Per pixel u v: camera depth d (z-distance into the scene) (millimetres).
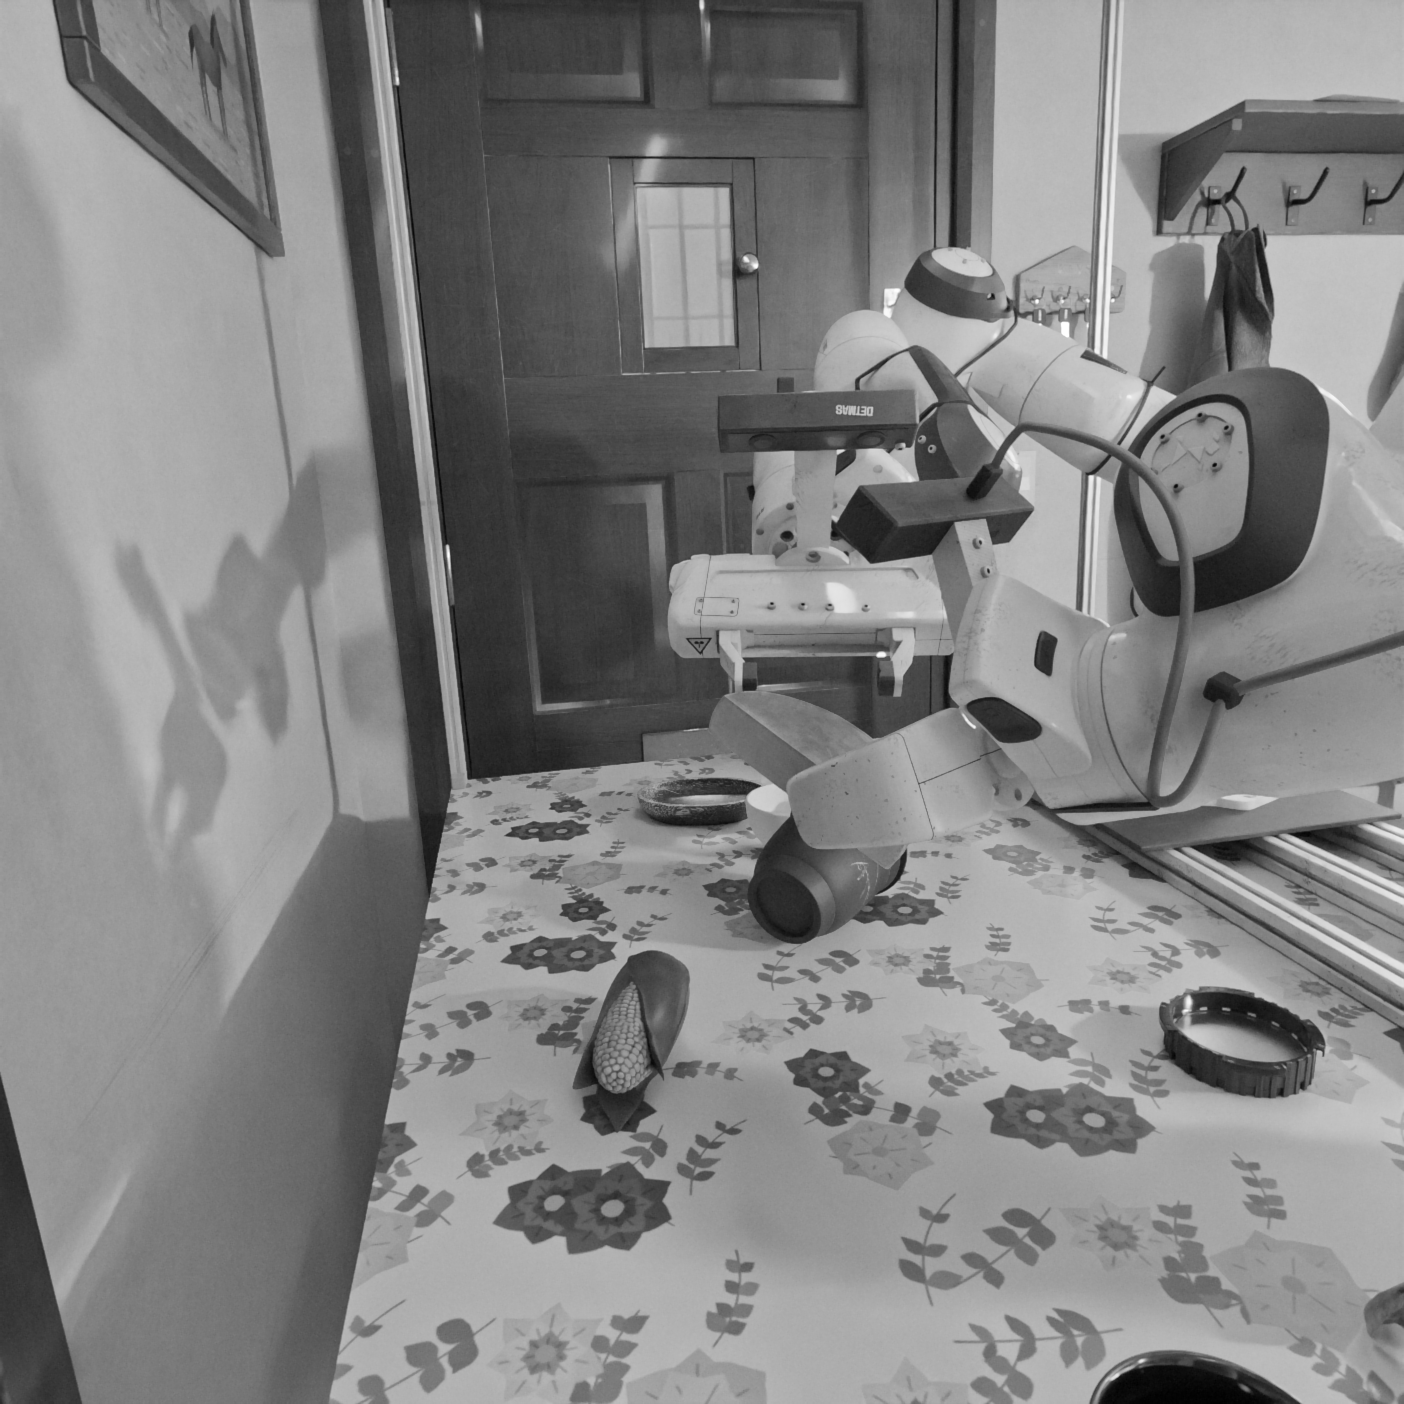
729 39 1484
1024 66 1563
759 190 1537
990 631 412
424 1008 761
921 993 749
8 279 630
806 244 1568
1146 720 391
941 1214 530
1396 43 1666
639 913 906
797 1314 472
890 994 750
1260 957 778
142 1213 704
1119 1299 472
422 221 1459
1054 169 1609
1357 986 710
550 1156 589
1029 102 1577
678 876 985
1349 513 352
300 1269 1070
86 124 771
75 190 741
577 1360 453
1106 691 402
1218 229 1664
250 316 1205
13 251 640
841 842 452
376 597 1565
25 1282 532
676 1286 491
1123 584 1802
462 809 1214
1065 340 1056
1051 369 1039
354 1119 1385
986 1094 627
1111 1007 718
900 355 896
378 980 1646
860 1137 593
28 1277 535
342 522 1530
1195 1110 603
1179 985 743
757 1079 654
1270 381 381
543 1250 518
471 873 1016
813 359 1611
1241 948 793
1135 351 1705
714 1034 708
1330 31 1641
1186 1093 619
